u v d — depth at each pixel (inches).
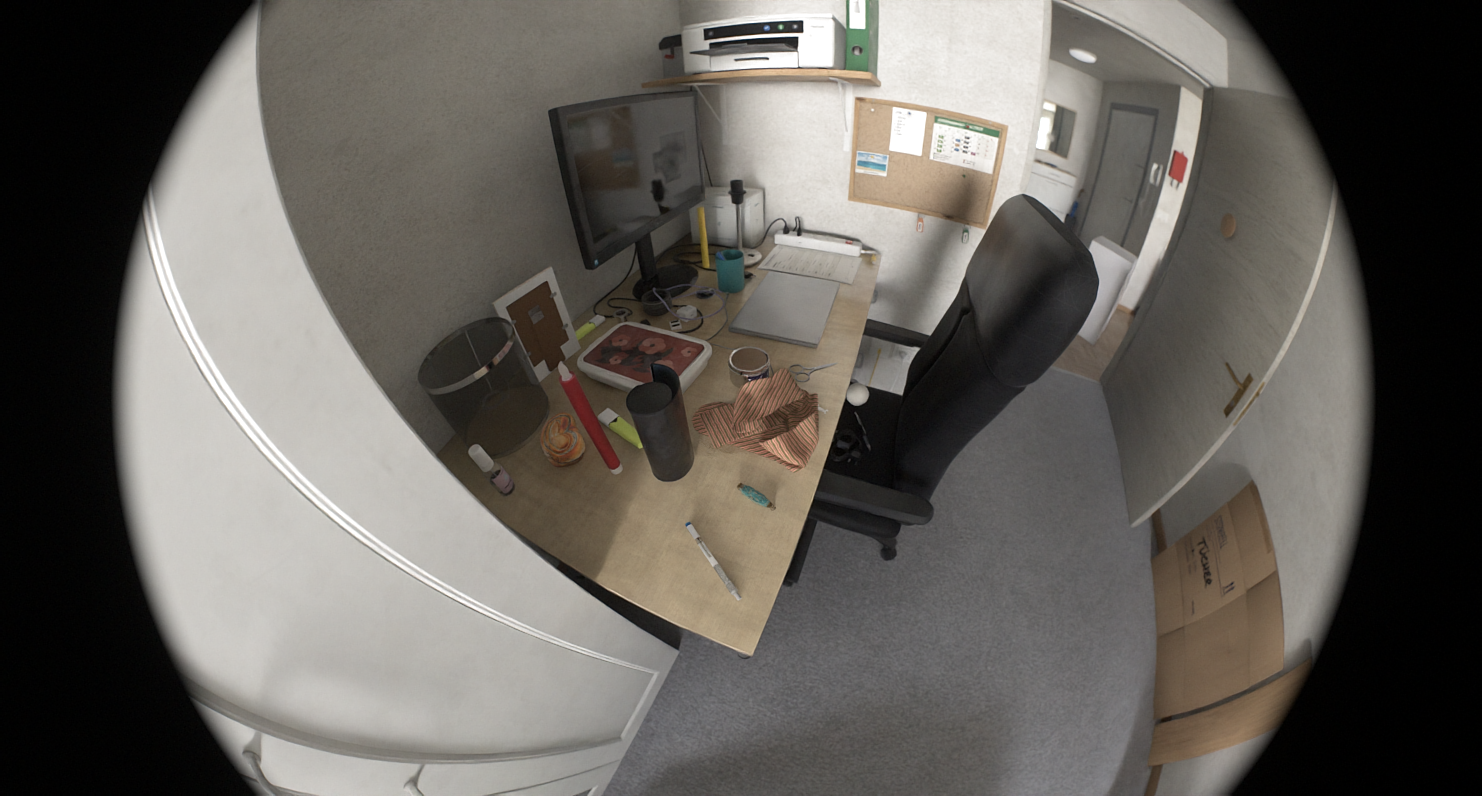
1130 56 37.43
